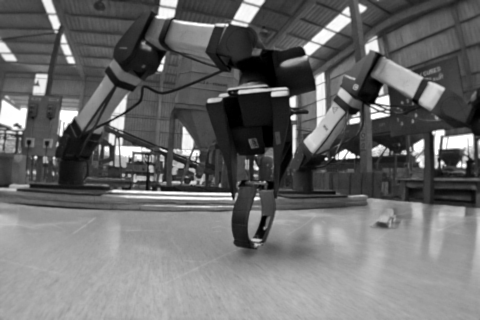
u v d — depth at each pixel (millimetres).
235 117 330
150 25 455
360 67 562
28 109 1899
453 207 610
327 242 320
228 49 385
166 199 556
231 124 351
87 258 215
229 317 139
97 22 11699
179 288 176
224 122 301
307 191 730
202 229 391
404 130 1472
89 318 119
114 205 518
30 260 183
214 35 394
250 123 322
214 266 230
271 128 332
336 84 15804
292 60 356
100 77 17482
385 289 167
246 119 318
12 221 301
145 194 668
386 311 135
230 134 320
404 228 383
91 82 17339
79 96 16997
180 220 455
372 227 405
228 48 385
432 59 9287
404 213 550
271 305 155
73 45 13075
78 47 13693
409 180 1582
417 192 1574
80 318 117
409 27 10361
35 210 406
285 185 11302
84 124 514
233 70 11297
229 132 314
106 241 279
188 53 463
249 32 373
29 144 1865
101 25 11993
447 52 8614
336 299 160
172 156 11403
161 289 172
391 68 510
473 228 334
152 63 509
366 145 6560
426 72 1303
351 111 616
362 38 6836
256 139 340
